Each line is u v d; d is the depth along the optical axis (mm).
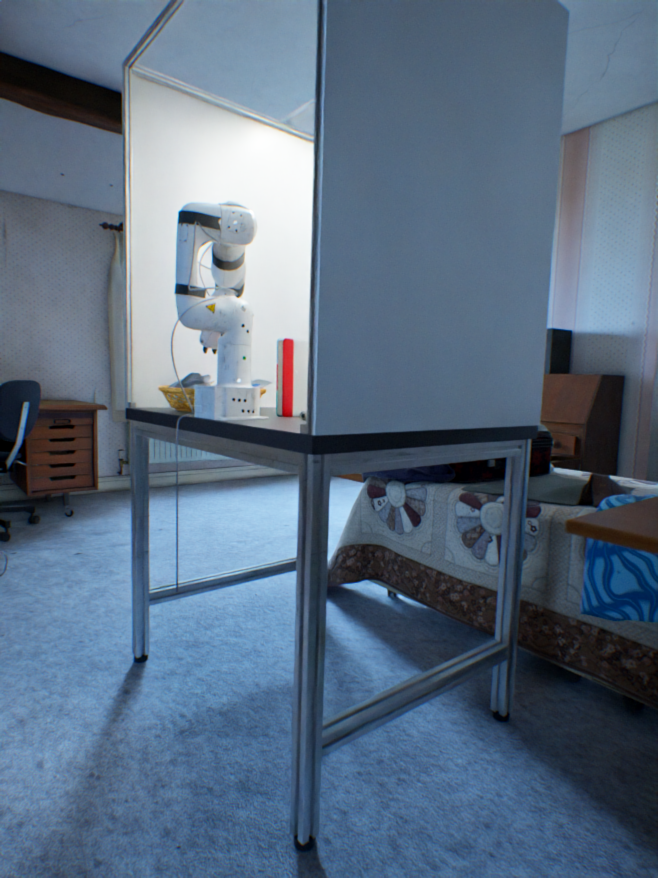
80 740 1326
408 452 1097
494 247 1184
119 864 990
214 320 1236
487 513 1769
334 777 1226
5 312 3722
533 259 1285
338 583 2190
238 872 981
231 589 2321
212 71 3036
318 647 996
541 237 1297
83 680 1589
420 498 1998
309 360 922
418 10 973
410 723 1432
